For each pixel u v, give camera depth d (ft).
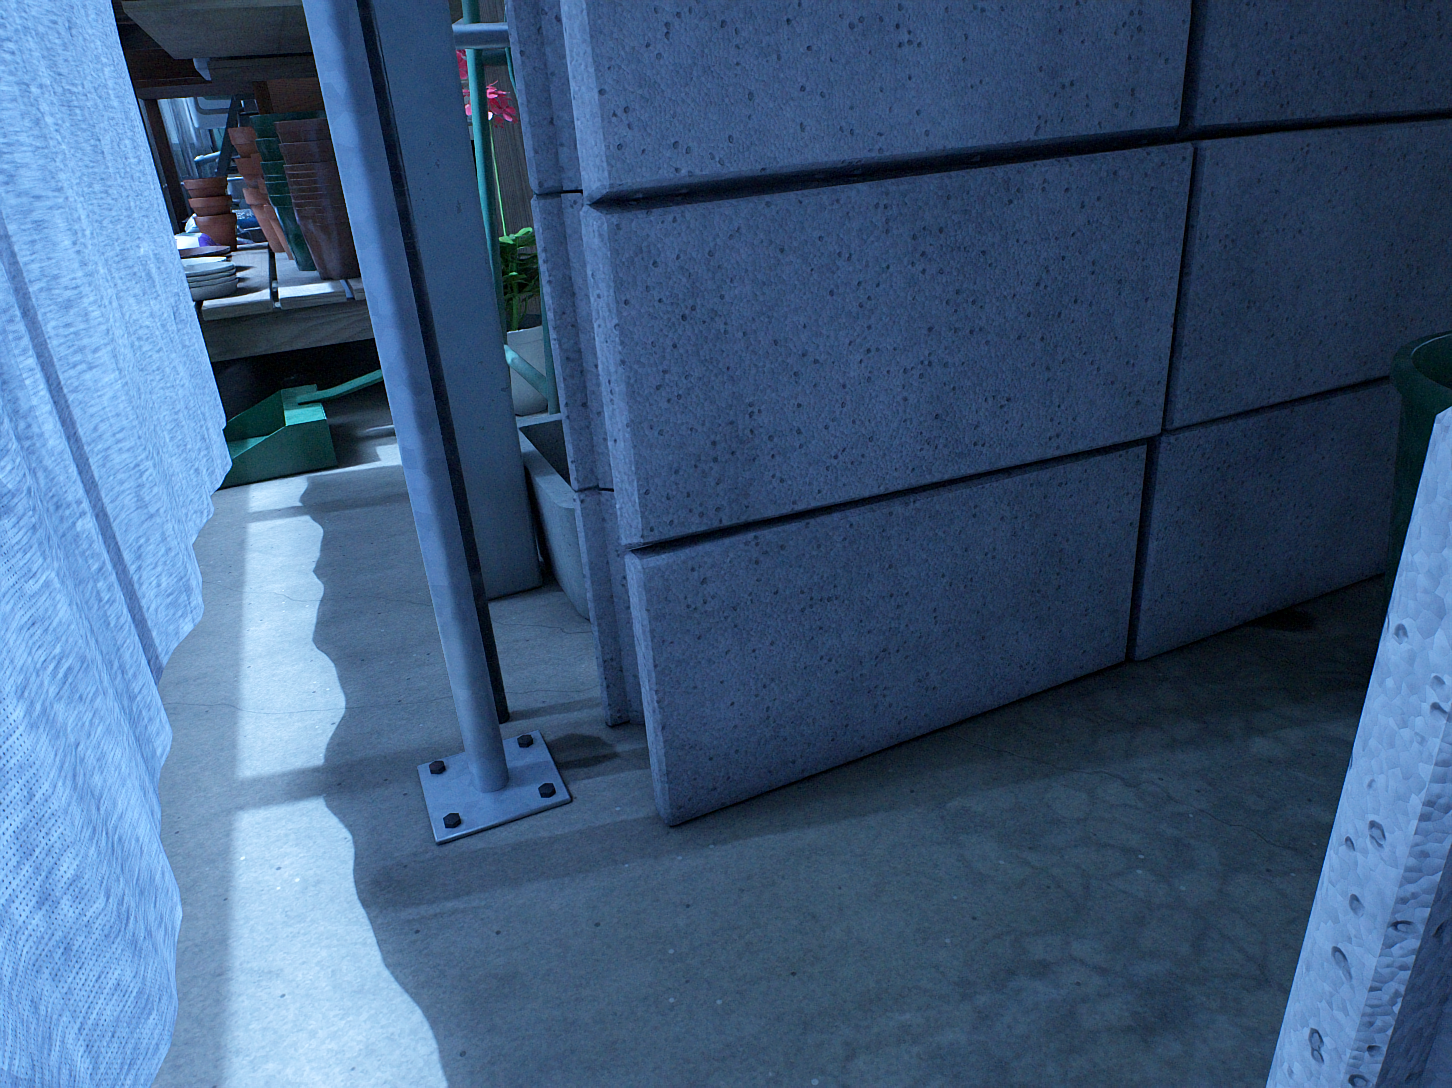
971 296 1.872
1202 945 1.665
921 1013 1.583
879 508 1.969
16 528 1.100
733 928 1.776
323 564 3.425
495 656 2.372
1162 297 2.057
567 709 2.476
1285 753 2.115
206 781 2.301
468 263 2.681
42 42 2.340
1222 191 2.030
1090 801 2.020
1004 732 2.257
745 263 1.671
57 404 1.827
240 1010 1.683
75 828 1.065
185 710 2.598
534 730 2.401
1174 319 2.132
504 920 1.832
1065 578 2.269
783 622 1.964
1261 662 2.445
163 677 2.770
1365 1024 0.538
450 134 2.549
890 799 2.071
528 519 3.021
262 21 5.169
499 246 4.442
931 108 1.715
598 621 2.259
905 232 1.768
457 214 2.625
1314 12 1.984
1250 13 1.926
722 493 1.816
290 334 5.023
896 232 1.761
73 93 2.467
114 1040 1.072
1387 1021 0.532
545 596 3.072
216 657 2.857
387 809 2.159
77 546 1.598
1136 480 2.256
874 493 1.952
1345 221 2.210
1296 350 2.296
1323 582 2.686
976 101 1.747
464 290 2.702
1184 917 1.723
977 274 1.859
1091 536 2.257
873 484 1.941
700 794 2.031
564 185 1.881
